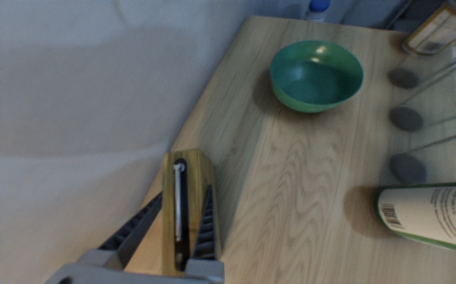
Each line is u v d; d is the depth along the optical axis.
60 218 0.160
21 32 0.093
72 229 0.177
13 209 0.120
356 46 0.301
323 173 0.229
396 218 0.164
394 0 0.581
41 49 0.105
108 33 0.141
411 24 0.579
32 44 0.100
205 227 0.123
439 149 0.208
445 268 0.164
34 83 0.108
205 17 0.269
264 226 0.220
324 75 0.271
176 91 0.274
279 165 0.247
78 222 0.182
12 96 0.100
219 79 0.335
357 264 0.183
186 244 0.144
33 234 0.140
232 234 0.224
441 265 0.165
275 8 0.749
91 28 0.128
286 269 0.196
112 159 0.199
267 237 0.214
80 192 0.172
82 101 0.143
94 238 0.214
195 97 0.345
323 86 0.271
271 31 0.362
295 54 0.272
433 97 0.235
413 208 0.146
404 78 0.257
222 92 0.321
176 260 0.141
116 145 0.198
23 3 0.090
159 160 0.303
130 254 0.112
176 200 0.152
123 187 0.236
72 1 0.110
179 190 0.156
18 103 0.104
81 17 0.118
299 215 0.216
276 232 0.214
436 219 0.126
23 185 0.122
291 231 0.211
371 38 0.301
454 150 0.204
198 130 0.299
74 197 0.167
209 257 0.095
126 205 0.257
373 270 0.177
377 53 0.285
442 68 0.250
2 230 0.118
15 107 0.103
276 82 0.284
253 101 0.299
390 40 0.291
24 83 0.103
